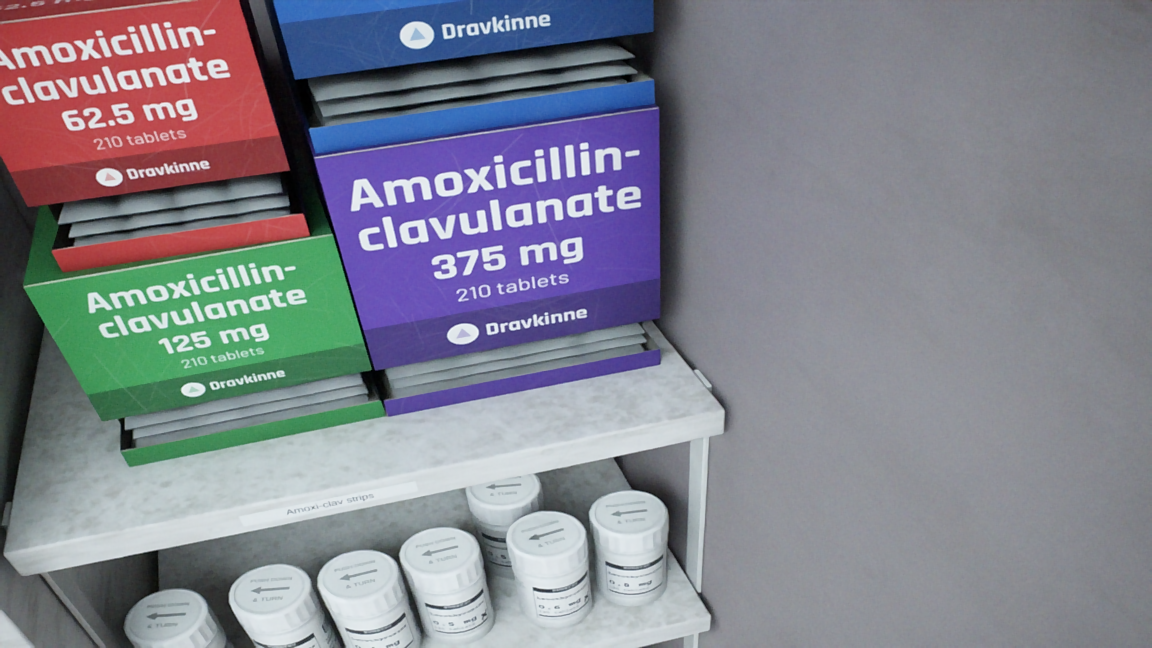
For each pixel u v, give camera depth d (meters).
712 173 0.389
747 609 0.509
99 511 0.407
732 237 0.389
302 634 0.508
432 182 0.373
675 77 0.396
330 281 0.393
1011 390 0.248
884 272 0.290
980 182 0.236
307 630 0.509
